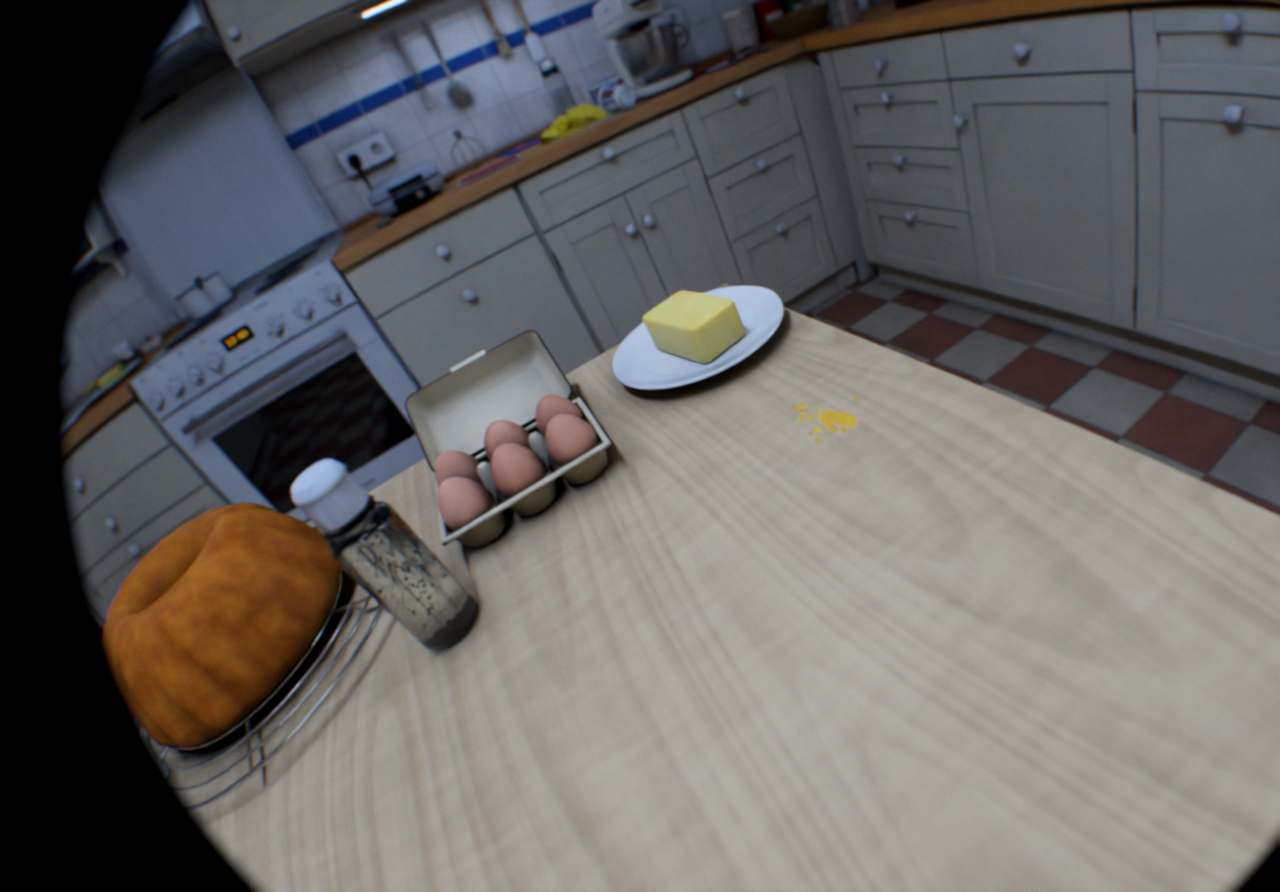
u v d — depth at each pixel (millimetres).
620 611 387
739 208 1963
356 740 364
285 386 1458
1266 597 254
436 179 1662
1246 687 229
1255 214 1039
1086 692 255
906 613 320
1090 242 1407
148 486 1353
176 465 1380
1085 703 251
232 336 1358
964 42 1380
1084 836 211
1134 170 1205
